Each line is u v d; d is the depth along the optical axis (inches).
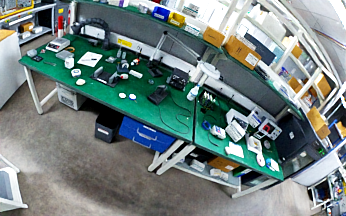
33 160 44.04
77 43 49.64
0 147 41.00
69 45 47.37
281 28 29.65
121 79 41.12
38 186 38.78
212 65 40.69
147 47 48.84
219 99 50.20
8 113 51.72
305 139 29.22
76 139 55.93
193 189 53.91
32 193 36.28
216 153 32.91
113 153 56.74
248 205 51.46
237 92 47.47
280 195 57.87
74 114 63.57
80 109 66.40
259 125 45.18
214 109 44.60
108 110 60.71
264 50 37.84
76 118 62.51
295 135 35.21
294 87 40.34
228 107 48.60
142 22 45.73
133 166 55.26
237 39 30.36
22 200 33.08
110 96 35.44
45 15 99.53
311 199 56.57
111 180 49.13
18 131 48.69
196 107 42.37
